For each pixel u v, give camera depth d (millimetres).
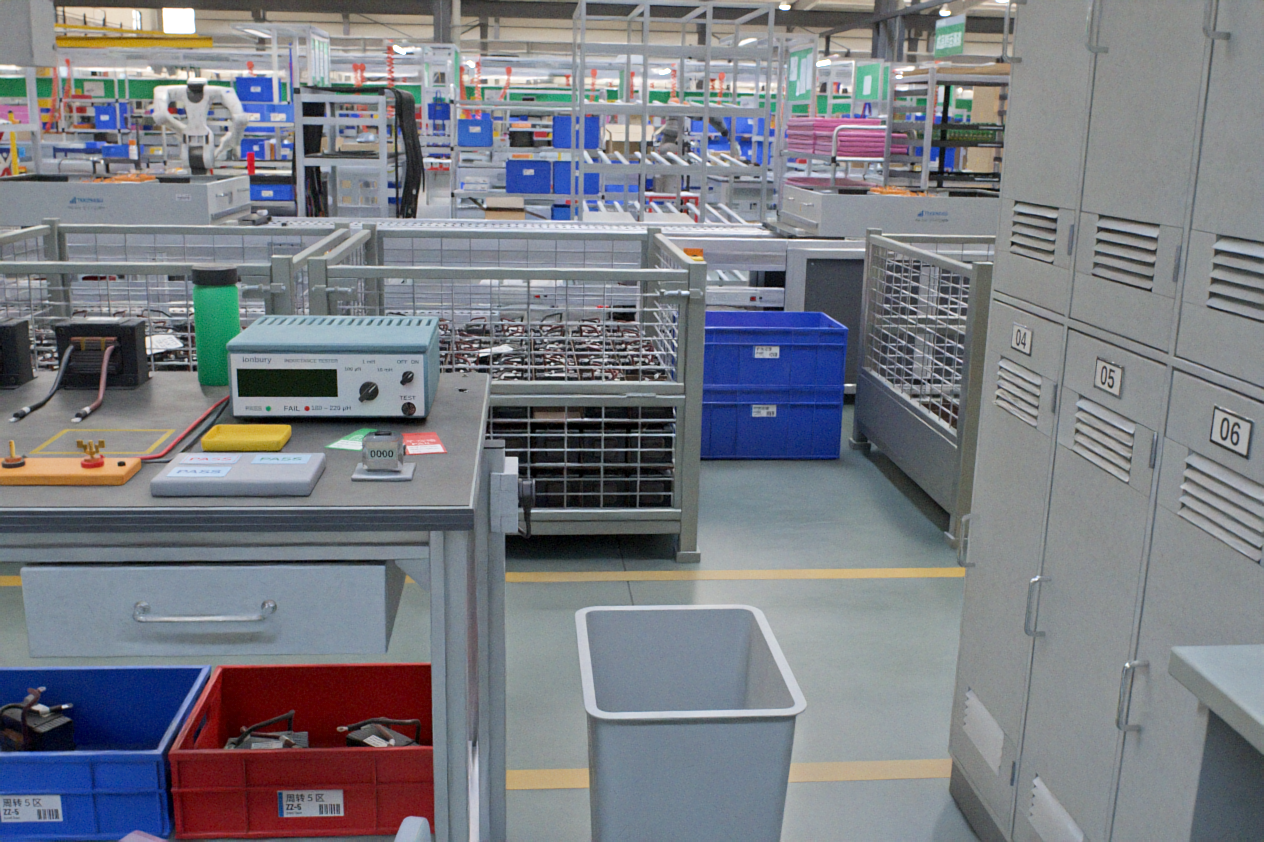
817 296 5341
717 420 4498
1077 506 1749
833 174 7551
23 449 1521
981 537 2118
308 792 1800
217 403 1743
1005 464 2013
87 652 1363
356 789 1807
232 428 1602
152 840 1696
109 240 5056
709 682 2004
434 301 5235
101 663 2742
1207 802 1147
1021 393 1949
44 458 1434
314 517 1328
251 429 1604
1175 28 1480
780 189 9114
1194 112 1439
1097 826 1681
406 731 2096
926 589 3306
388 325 1837
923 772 2360
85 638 1359
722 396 4478
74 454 1505
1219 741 1132
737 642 1995
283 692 2060
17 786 1760
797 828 2163
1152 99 1536
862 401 4626
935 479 3803
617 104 7503
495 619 1722
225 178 5820
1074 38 1756
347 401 1670
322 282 3204
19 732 1920
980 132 9090
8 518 1298
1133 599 1586
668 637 1983
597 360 3771
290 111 10522
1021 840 1939
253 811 1801
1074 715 1755
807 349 4464
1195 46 1436
